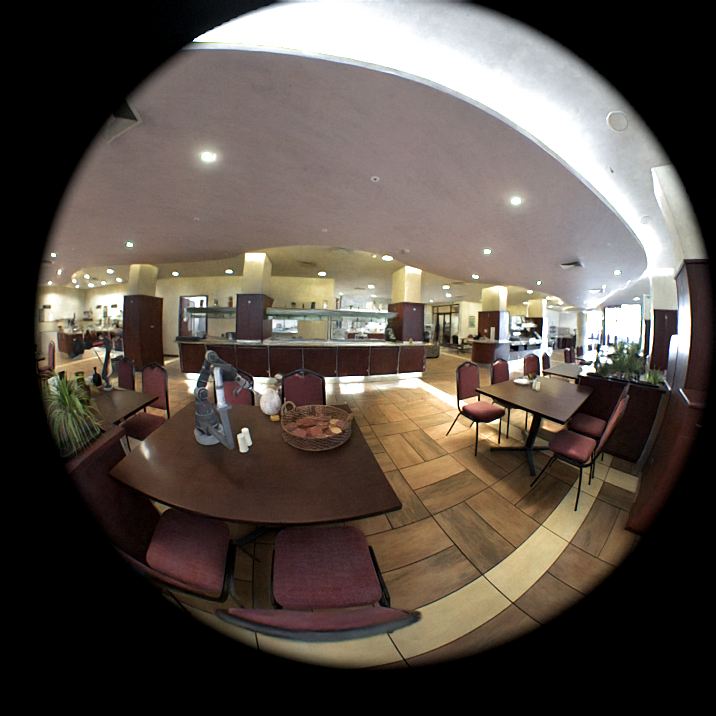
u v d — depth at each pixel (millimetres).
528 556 396
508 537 617
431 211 1807
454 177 1217
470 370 2158
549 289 4342
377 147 985
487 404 1939
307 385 1599
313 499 504
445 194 1474
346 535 534
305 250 3595
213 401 2435
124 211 695
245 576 320
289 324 10354
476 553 577
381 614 91
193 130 448
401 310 4661
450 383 4312
